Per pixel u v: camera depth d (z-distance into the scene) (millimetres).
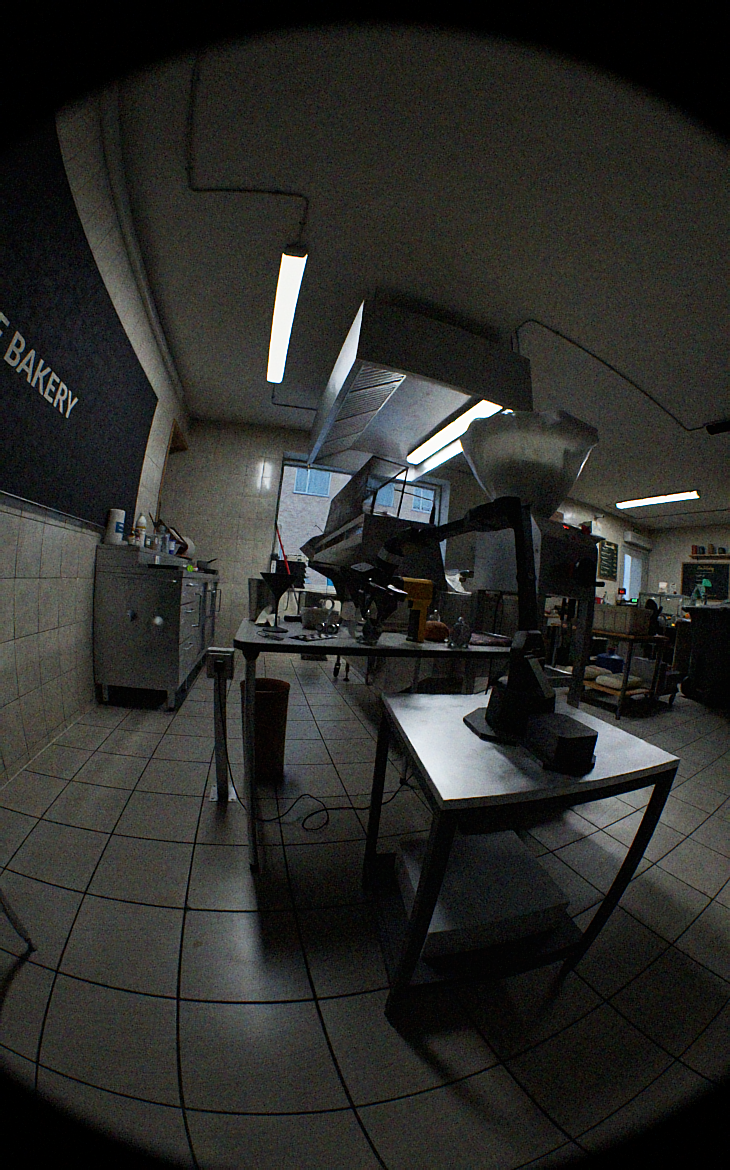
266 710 1407
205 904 696
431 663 1623
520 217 916
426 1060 299
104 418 1515
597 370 2028
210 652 1217
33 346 700
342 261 1417
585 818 1203
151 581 1927
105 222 647
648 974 381
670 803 1187
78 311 868
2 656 927
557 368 2165
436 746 548
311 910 755
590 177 514
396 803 1375
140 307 1443
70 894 537
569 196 680
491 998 456
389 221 1094
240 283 1556
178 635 2002
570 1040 275
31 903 429
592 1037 261
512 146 488
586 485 4583
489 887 618
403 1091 219
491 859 718
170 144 395
